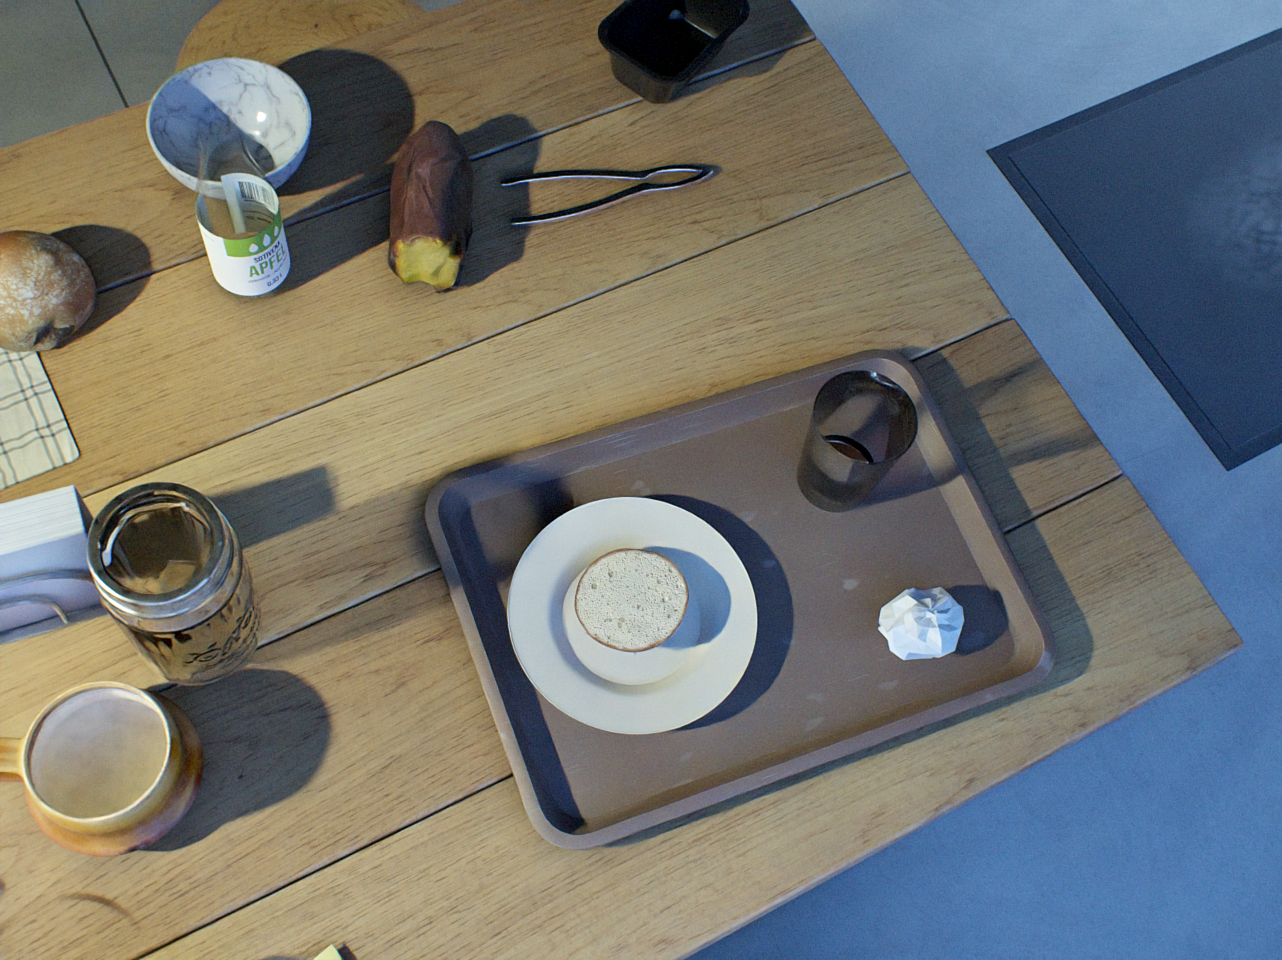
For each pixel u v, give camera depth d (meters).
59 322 1.143
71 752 1.023
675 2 1.368
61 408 1.143
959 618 1.116
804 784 1.081
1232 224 2.300
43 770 1.008
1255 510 2.091
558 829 1.025
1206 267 2.259
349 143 1.279
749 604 1.112
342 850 1.025
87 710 1.027
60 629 1.069
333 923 1.003
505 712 1.056
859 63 2.364
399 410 1.174
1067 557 1.184
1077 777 1.893
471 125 1.301
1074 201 2.285
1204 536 2.064
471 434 1.172
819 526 1.168
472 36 1.344
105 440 1.136
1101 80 2.406
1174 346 2.189
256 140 1.263
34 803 0.983
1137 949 1.807
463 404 1.183
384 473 1.149
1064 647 1.150
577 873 1.035
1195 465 2.112
